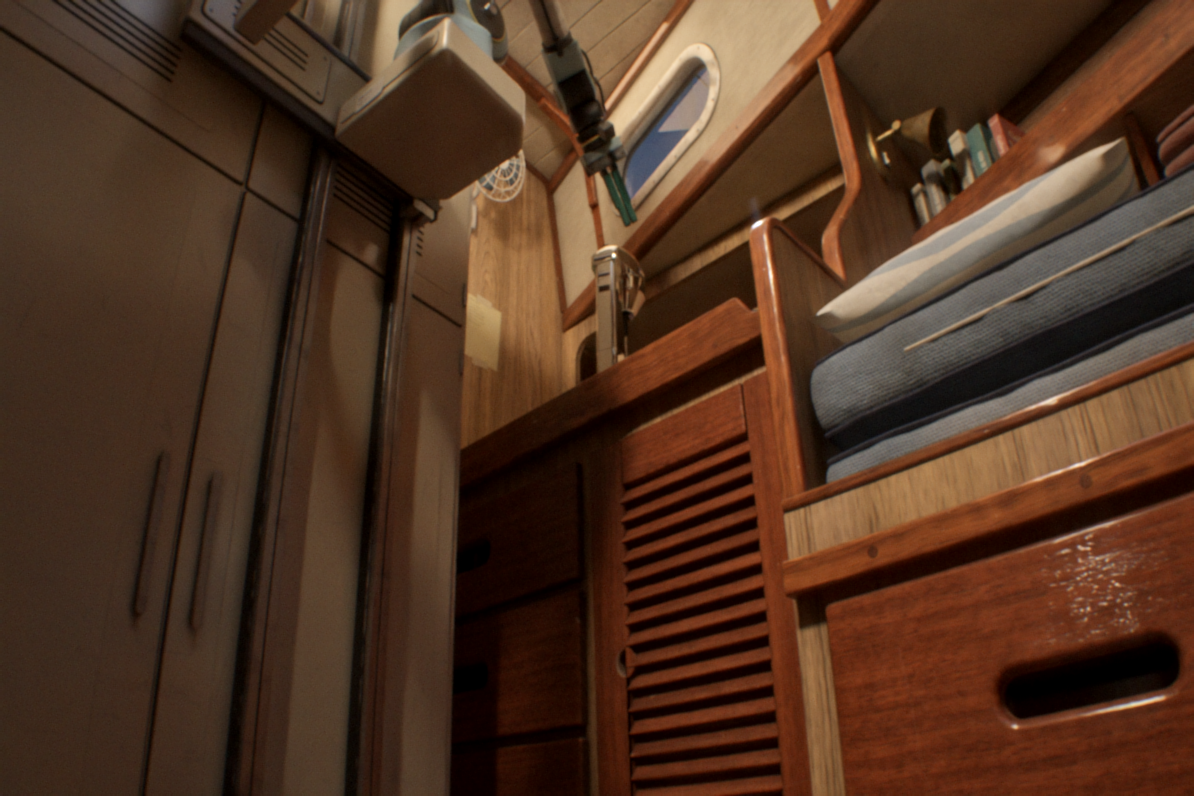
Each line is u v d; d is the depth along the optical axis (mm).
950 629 593
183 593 692
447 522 1008
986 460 626
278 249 891
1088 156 674
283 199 917
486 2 981
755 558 887
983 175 1240
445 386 1073
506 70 1962
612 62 1950
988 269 713
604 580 1041
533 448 1205
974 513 600
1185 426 503
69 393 648
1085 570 532
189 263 788
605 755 955
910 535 634
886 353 763
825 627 689
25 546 584
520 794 1037
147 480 692
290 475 795
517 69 1963
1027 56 1369
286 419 809
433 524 985
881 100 1467
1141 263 603
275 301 869
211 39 822
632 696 959
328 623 816
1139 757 471
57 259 666
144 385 712
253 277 853
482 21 962
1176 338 563
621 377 1108
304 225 912
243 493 774
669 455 1022
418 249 1098
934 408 744
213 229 823
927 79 1421
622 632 993
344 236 987
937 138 1336
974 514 600
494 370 1891
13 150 651
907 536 636
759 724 828
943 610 601
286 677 756
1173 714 463
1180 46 933
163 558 685
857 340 801
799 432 783
